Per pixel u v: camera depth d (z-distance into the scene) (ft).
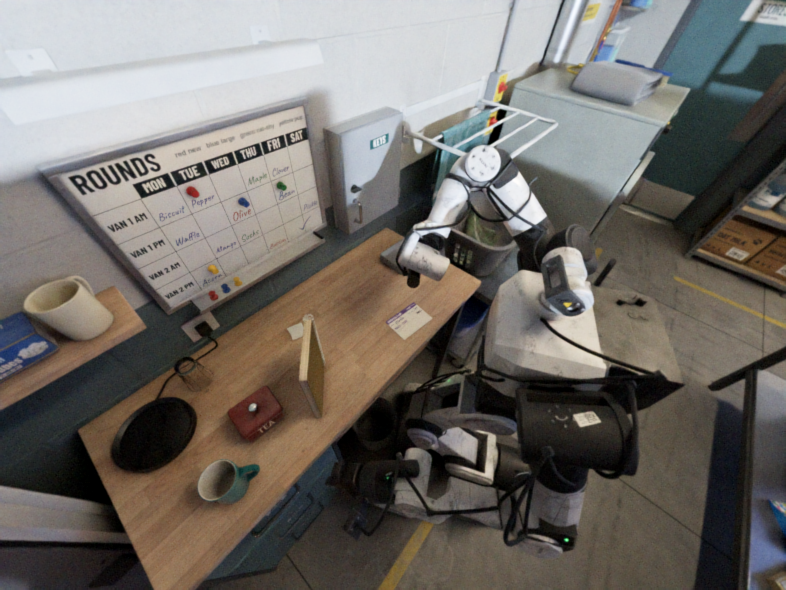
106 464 2.407
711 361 6.687
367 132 2.975
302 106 2.541
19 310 1.885
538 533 1.823
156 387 2.829
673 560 4.421
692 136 8.783
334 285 3.771
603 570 4.313
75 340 1.870
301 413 2.736
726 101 8.017
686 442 5.525
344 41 2.573
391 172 3.603
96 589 2.630
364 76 2.907
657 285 8.188
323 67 2.553
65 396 2.363
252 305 3.369
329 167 3.133
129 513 2.212
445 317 3.525
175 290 2.542
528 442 1.451
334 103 2.815
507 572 4.251
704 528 4.691
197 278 2.637
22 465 2.391
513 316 1.943
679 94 4.851
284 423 2.673
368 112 3.160
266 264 3.061
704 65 7.922
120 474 2.367
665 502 4.893
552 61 5.543
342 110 2.922
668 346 1.741
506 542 1.516
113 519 2.607
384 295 3.702
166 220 2.208
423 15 3.060
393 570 4.208
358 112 3.090
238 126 2.244
